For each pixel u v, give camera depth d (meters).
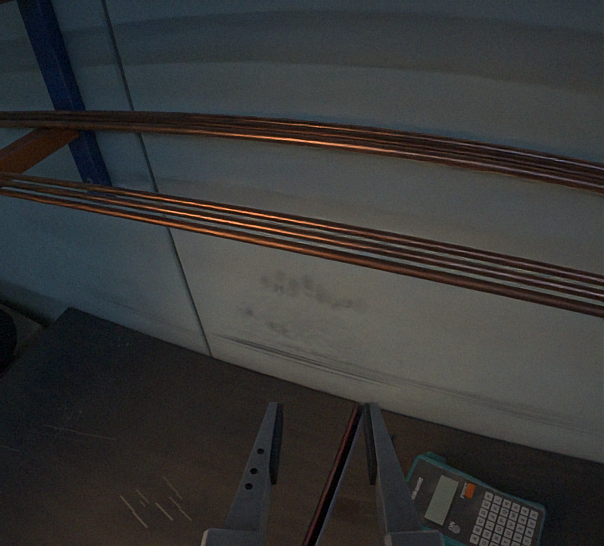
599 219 0.343
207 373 0.758
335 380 0.684
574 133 0.307
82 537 0.540
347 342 0.605
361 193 0.433
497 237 0.401
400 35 0.316
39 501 0.581
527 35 0.277
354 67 0.349
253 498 0.121
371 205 0.438
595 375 0.461
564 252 0.380
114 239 0.669
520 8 0.266
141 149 0.516
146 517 0.565
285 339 0.661
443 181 0.387
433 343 0.537
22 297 1.035
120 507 0.576
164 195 0.296
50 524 0.554
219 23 0.365
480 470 0.581
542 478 0.557
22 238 0.810
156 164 0.519
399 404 0.660
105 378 0.761
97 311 0.880
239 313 0.663
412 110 0.354
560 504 0.523
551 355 0.470
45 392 0.741
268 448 0.141
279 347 0.683
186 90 0.429
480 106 0.328
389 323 0.545
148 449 0.649
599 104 0.284
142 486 0.601
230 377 0.749
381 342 0.576
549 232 0.374
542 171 0.283
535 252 0.394
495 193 0.373
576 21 0.255
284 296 0.592
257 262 0.567
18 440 0.664
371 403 0.161
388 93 0.353
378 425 0.149
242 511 0.117
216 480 0.606
